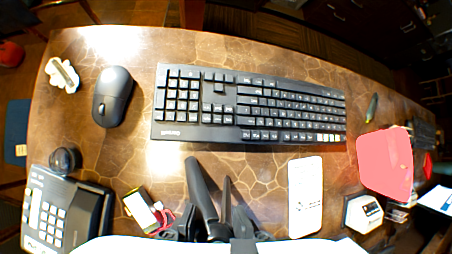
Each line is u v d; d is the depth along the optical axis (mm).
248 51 299
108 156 237
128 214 222
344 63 1533
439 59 1455
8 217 722
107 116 217
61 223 176
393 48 1279
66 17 979
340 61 1520
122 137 244
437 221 389
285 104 283
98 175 230
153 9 1150
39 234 159
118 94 217
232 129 265
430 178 490
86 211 179
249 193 280
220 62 286
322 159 317
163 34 268
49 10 932
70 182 202
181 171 259
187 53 275
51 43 219
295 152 304
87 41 238
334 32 1360
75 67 231
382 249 323
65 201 191
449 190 354
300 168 289
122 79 220
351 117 346
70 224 165
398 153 233
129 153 244
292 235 277
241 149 282
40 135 209
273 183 290
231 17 1284
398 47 1227
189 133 251
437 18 709
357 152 340
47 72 199
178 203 254
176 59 270
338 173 326
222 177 272
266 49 308
